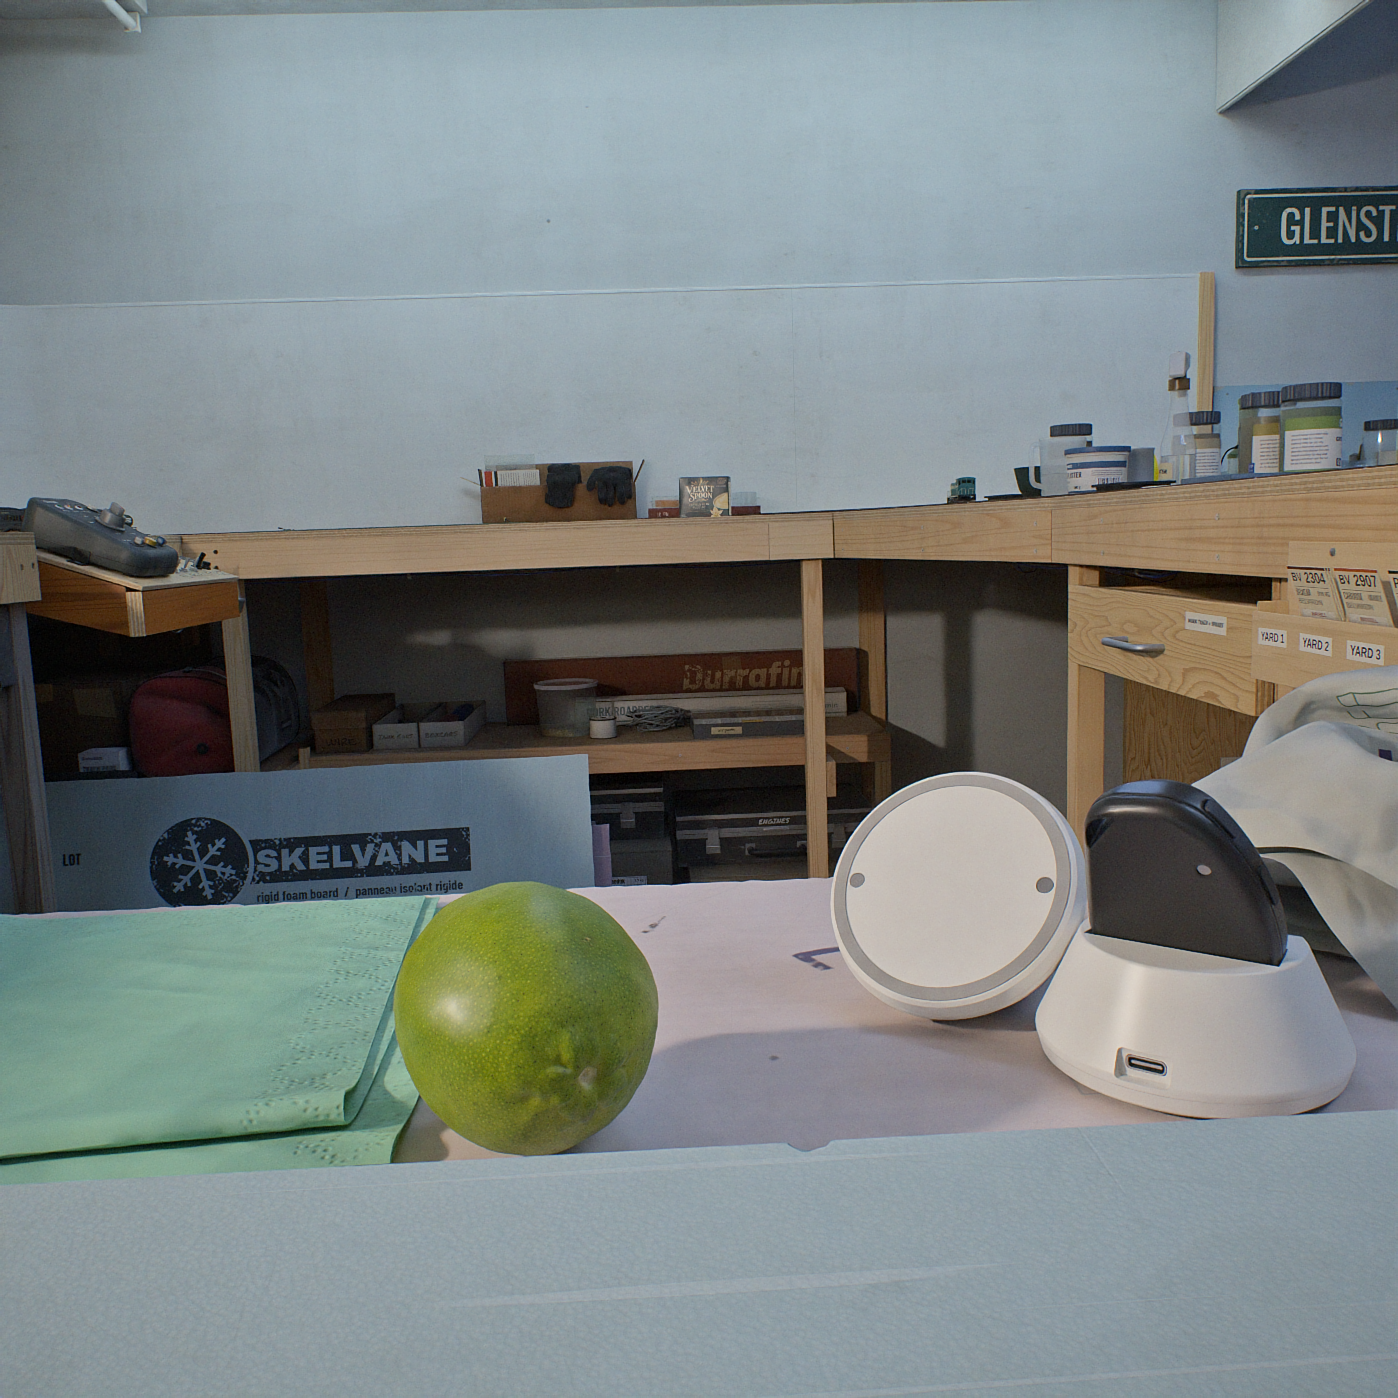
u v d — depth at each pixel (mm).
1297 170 3090
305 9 2917
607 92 2995
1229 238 3105
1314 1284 164
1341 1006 329
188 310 2999
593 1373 151
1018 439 3127
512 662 3068
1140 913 288
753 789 3143
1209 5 3028
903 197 3057
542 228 3030
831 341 3075
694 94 3004
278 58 2952
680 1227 182
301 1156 259
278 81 2959
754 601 3175
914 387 3098
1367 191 3085
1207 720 2589
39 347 2994
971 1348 153
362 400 3044
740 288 3047
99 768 2468
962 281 3068
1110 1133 206
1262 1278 165
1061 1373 148
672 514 2927
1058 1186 190
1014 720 3246
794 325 3066
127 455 3038
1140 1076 274
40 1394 151
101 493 3047
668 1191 192
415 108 2980
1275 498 1063
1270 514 1073
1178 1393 144
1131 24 3026
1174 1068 268
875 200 3055
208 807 2282
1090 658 1537
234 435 3042
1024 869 324
